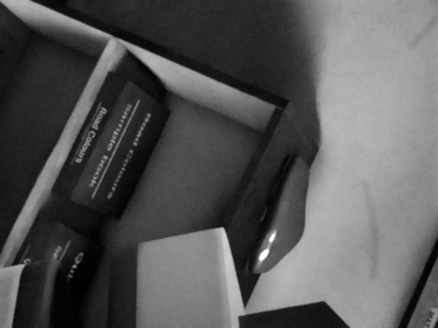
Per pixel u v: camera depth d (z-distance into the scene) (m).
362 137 2.167
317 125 2.200
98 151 2.003
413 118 2.152
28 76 2.397
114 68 2.037
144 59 2.074
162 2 2.380
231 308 0.062
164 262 0.065
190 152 2.241
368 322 2.053
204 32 2.331
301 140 2.037
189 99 2.265
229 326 0.059
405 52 2.199
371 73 2.204
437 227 2.074
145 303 0.062
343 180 2.150
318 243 2.124
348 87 2.208
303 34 2.269
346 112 2.192
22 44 2.401
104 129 1.992
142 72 2.156
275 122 1.871
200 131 2.249
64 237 2.008
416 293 2.031
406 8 2.228
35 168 2.322
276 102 1.882
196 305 0.061
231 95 1.985
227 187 2.196
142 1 2.394
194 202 2.205
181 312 0.061
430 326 1.986
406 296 2.050
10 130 2.366
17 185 2.321
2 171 2.340
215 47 2.313
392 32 2.220
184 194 2.216
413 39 2.203
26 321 0.063
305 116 2.212
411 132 2.145
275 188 1.976
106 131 2.003
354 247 2.104
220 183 2.203
